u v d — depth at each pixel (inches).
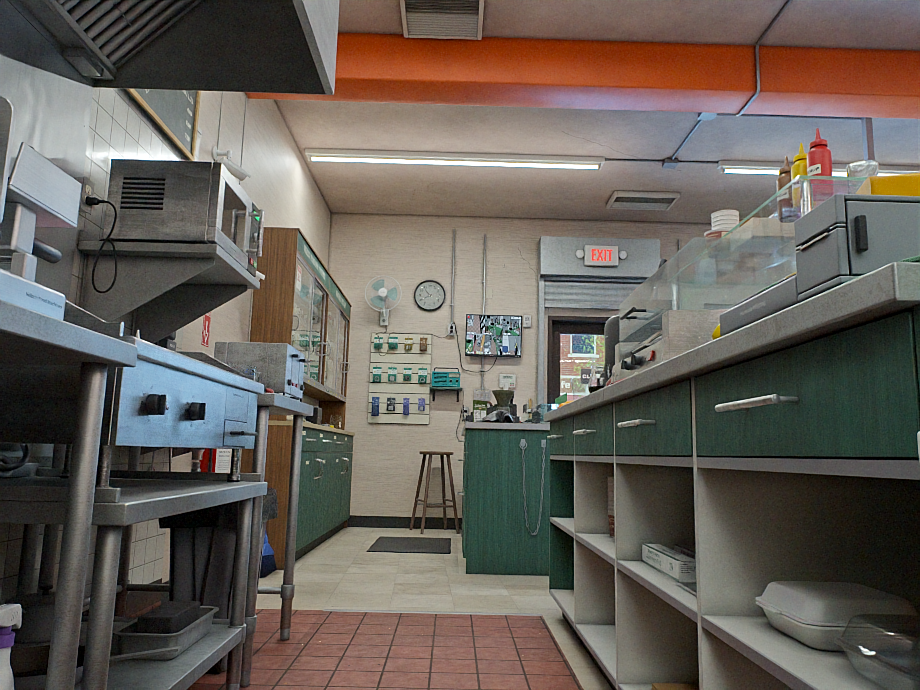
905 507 51.26
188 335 134.73
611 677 76.29
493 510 168.25
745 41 159.87
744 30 155.79
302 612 122.48
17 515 48.11
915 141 207.22
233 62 98.10
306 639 105.06
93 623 48.21
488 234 281.26
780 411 38.36
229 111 155.17
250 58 98.23
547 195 257.28
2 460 77.88
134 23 93.93
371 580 154.55
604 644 88.77
